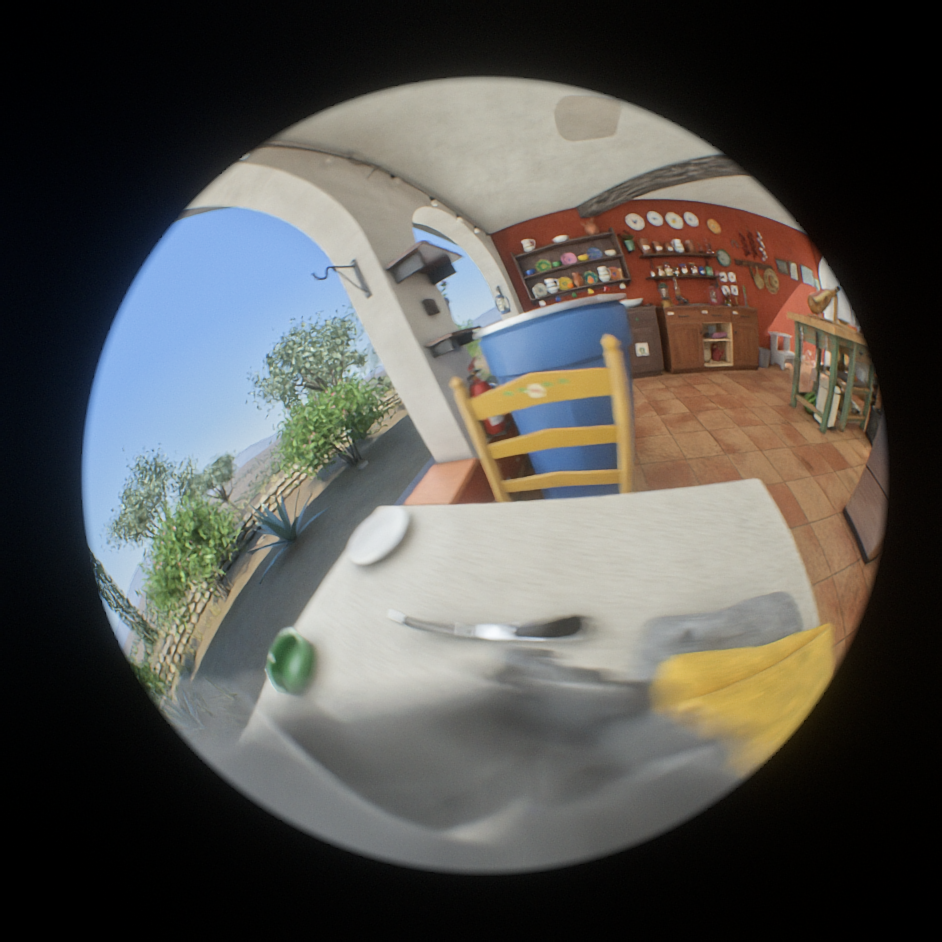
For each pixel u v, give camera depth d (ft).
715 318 4.371
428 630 0.649
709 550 0.499
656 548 0.616
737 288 3.431
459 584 0.833
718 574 0.426
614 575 0.622
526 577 0.755
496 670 0.187
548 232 5.556
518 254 6.578
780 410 2.731
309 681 0.552
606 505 0.859
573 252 5.867
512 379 2.552
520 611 0.658
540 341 1.873
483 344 2.377
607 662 0.423
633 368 7.228
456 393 1.665
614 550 0.691
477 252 5.638
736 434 3.249
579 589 0.639
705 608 0.383
